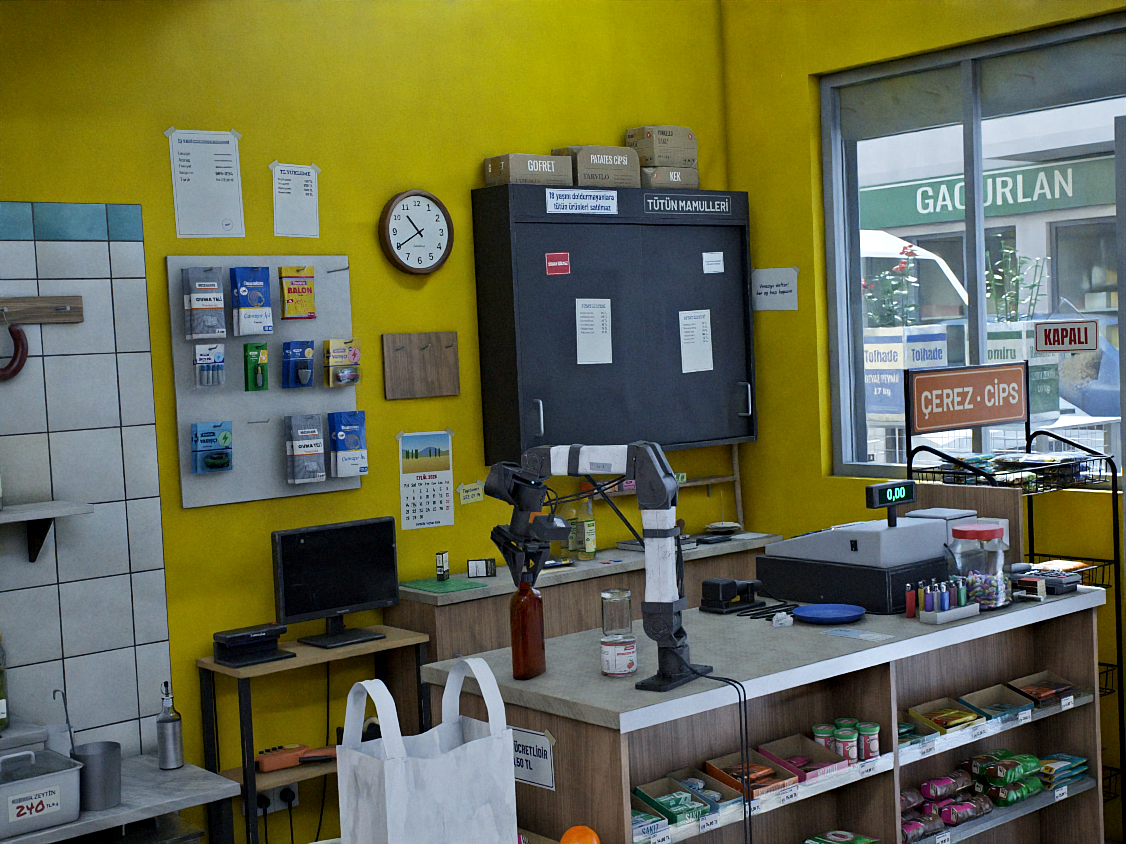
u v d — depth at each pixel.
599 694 2.946
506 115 4.990
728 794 3.101
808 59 5.315
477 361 4.931
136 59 4.180
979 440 4.969
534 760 3.030
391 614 4.675
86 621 4.113
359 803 2.626
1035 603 3.669
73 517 4.085
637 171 5.151
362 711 2.675
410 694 4.627
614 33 5.283
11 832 3.544
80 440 4.093
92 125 4.104
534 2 5.056
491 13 4.944
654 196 5.149
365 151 4.649
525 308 4.808
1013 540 3.992
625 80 5.319
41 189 4.019
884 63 5.145
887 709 3.348
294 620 4.331
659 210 5.165
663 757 3.133
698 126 5.549
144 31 4.193
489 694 2.711
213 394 4.327
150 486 4.221
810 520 5.464
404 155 4.739
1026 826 3.961
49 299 4.018
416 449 4.784
